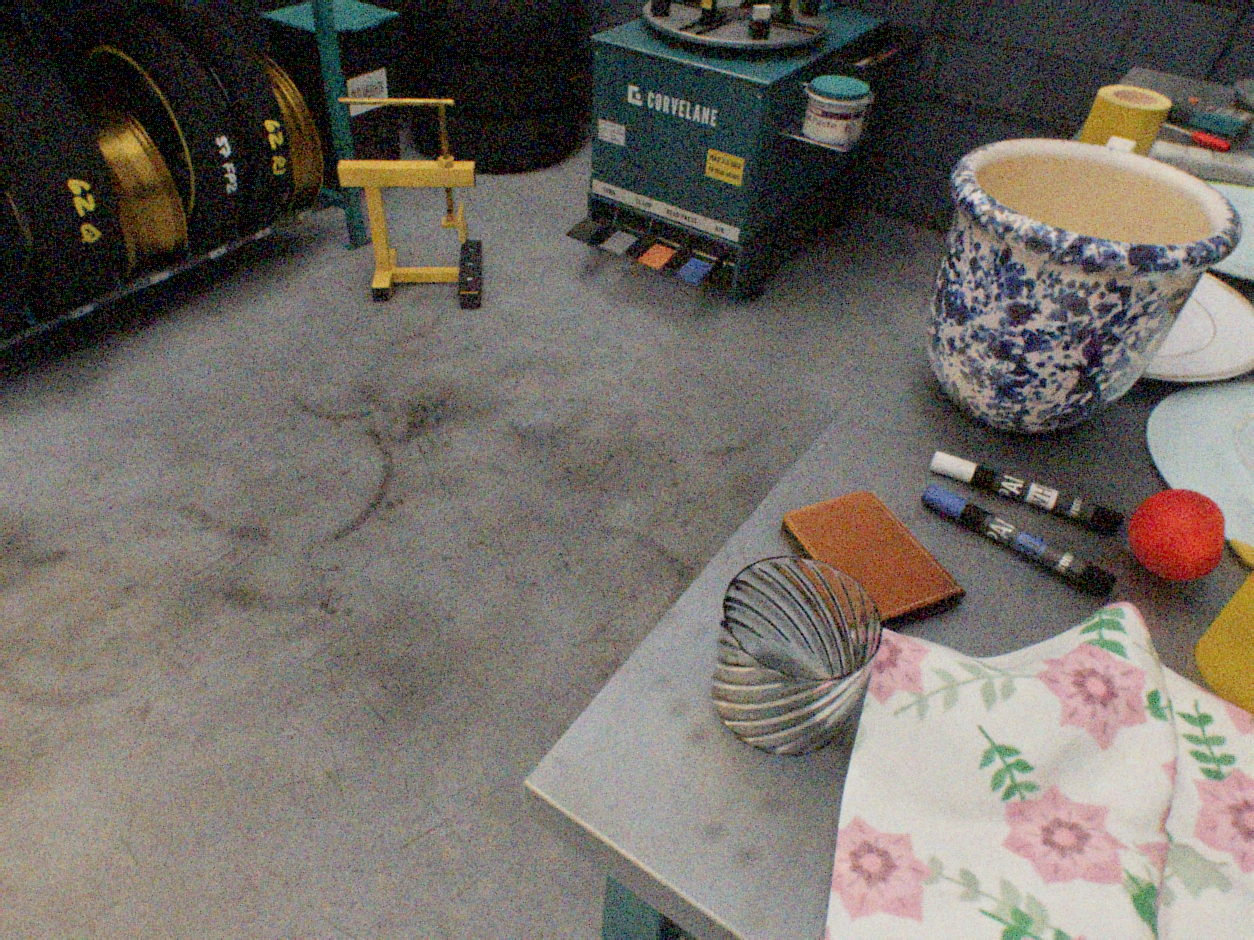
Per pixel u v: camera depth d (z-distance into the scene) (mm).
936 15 2696
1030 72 2630
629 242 2550
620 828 464
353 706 1537
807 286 2712
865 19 2643
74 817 1368
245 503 1898
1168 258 575
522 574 1782
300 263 2678
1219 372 776
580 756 494
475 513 1907
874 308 2631
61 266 1992
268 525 1853
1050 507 658
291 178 2491
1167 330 642
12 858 1317
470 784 1438
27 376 2198
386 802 1409
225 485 1937
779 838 464
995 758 471
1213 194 646
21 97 1840
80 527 1824
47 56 2373
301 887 1304
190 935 1248
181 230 2286
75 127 1909
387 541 1834
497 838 1373
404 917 1279
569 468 2031
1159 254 574
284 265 2664
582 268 2733
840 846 458
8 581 1710
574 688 1585
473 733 1508
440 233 2863
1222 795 480
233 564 1768
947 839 463
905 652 497
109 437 2039
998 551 630
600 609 1724
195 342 2341
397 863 1337
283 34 2763
